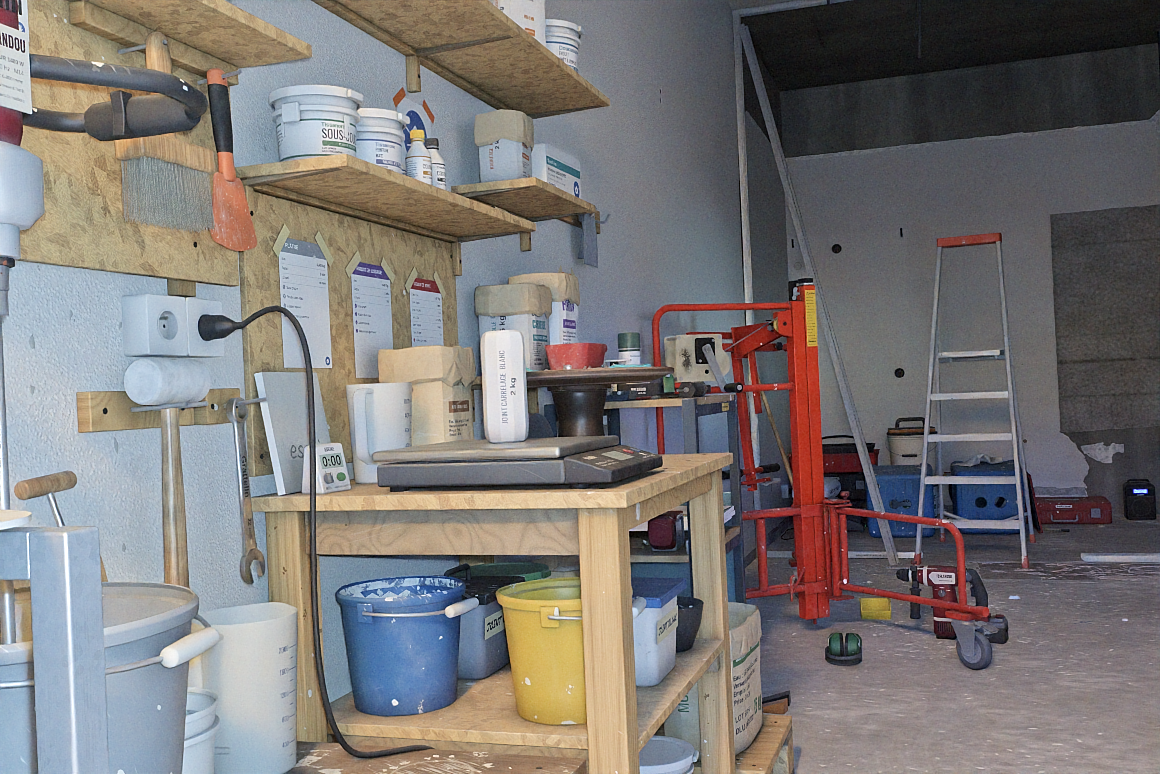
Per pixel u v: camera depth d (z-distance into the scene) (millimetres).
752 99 6639
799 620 4444
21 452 1311
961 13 6319
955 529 3634
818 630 4252
